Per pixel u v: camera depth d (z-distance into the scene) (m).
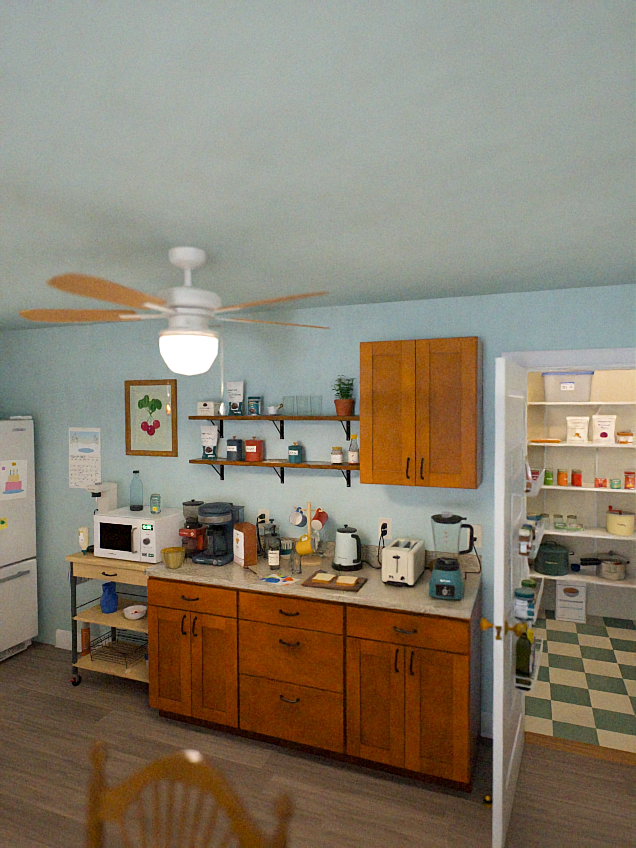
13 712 3.266
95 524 3.460
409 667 2.556
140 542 3.339
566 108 1.093
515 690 2.530
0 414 4.318
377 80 0.996
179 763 1.163
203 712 2.988
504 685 2.182
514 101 1.067
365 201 1.588
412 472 2.794
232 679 2.913
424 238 1.944
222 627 2.926
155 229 1.831
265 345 3.444
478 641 2.850
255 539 3.147
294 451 3.235
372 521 3.223
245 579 2.896
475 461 2.684
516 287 2.766
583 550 4.740
